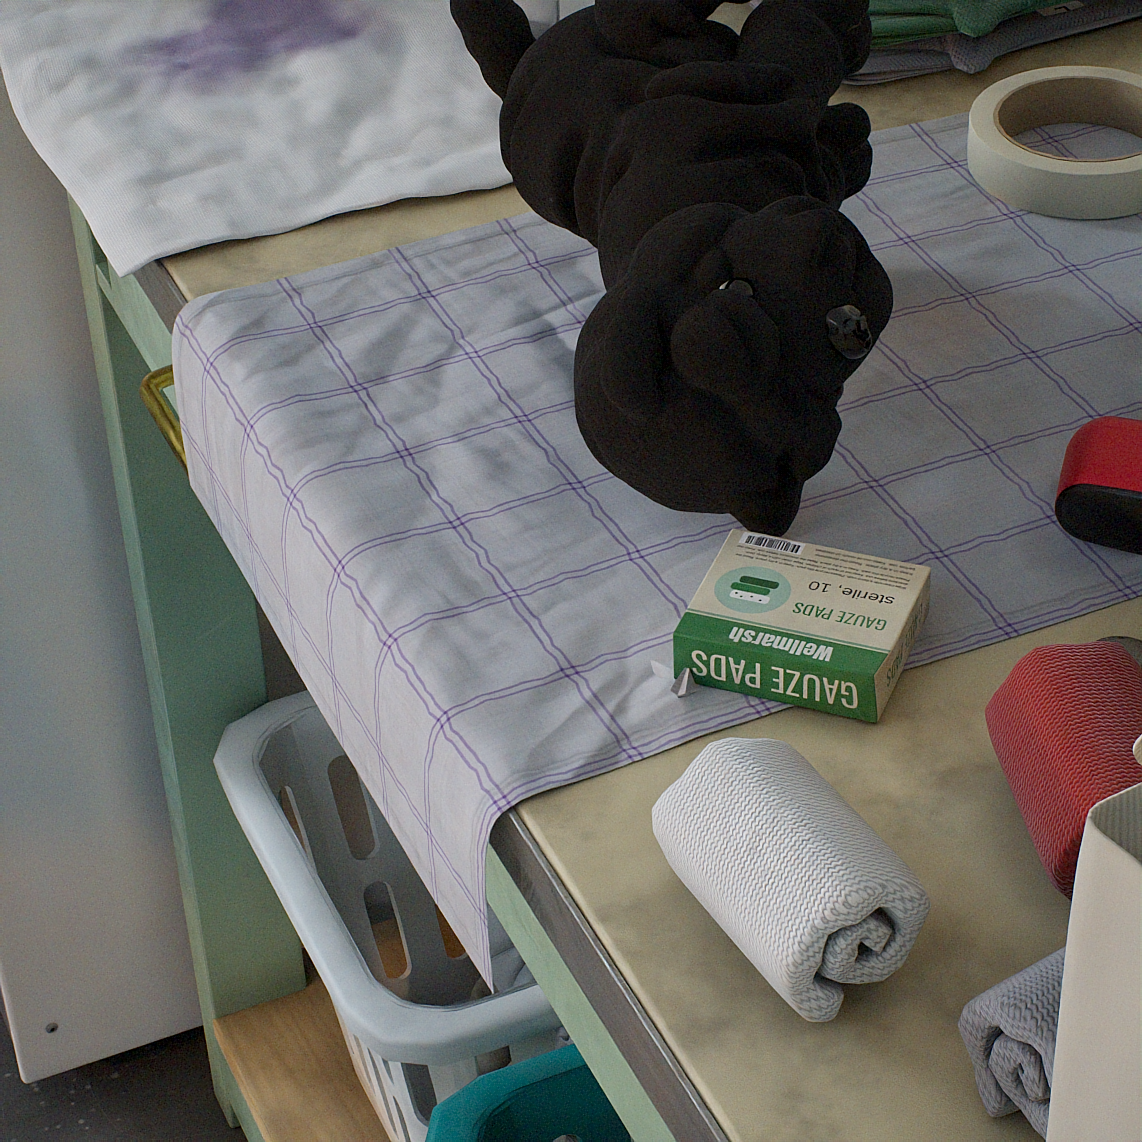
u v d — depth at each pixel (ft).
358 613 3.658
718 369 3.483
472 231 4.344
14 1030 6.748
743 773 3.084
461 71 4.731
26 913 6.560
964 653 3.516
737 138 3.733
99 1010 6.819
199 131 4.610
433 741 3.465
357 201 4.405
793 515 3.692
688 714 3.433
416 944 6.506
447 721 3.452
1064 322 4.085
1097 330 4.065
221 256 4.319
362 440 3.913
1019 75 4.497
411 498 3.806
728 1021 3.048
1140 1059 2.334
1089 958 2.358
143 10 4.950
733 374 3.491
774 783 3.071
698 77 3.748
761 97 3.761
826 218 3.550
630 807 3.318
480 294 4.202
